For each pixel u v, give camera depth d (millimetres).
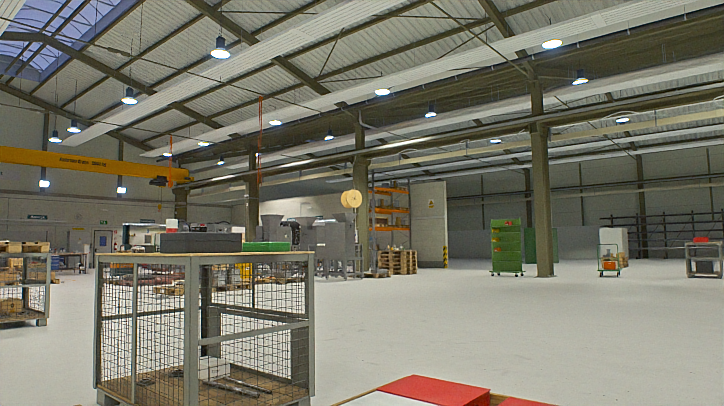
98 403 2896
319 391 3175
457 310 7103
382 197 23297
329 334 5284
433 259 21144
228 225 15716
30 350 4462
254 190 24148
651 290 9418
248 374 3134
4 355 4234
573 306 7282
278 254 2639
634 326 5395
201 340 2226
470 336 5039
